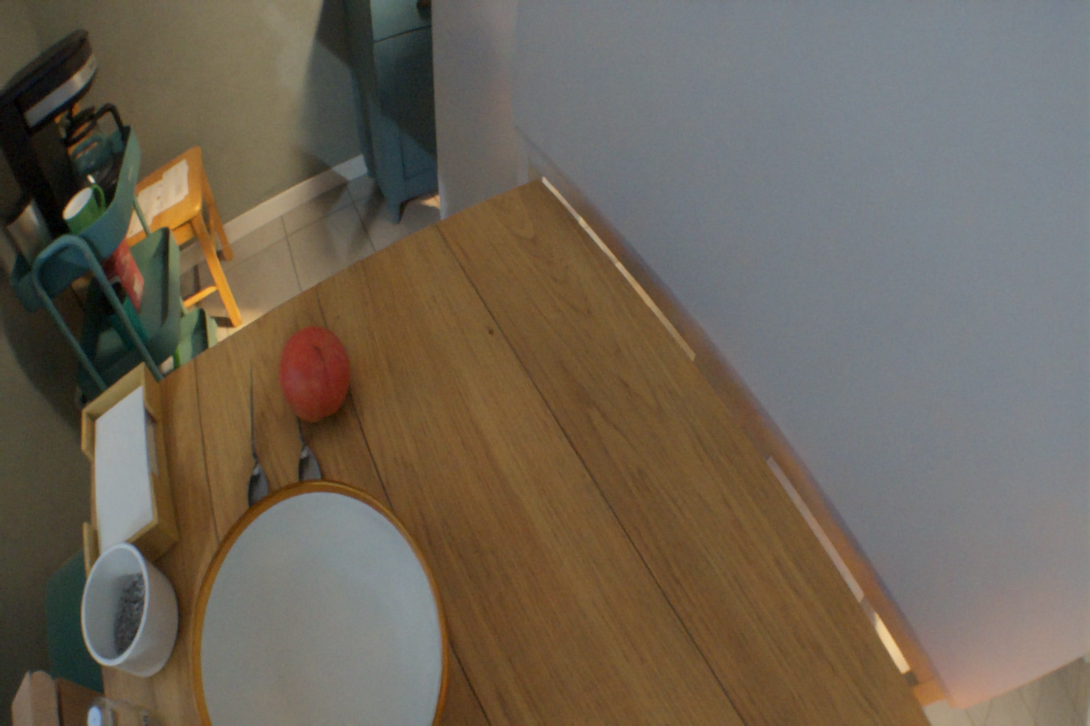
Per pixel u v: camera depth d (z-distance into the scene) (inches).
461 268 24.34
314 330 17.74
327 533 15.11
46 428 25.74
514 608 15.83
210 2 44.66
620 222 27.77
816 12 12.65
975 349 11.00
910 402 14.19
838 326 16.68
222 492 16.70
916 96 10.50
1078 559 7.60
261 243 68.07
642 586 16.48
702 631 15.59
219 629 12.00
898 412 14.84
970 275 10.58
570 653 15.10
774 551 17.30
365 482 17.81
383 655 14.15
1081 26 4.60
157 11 39.97
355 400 19.71
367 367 20.66
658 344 22.66
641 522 17.84
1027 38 6.29
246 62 53.40
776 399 21.19
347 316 22.13
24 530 19.42
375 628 14.59
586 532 17.51
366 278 23.54
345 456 18.29
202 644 10.97
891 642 41.00
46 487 23.77
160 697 11.91
